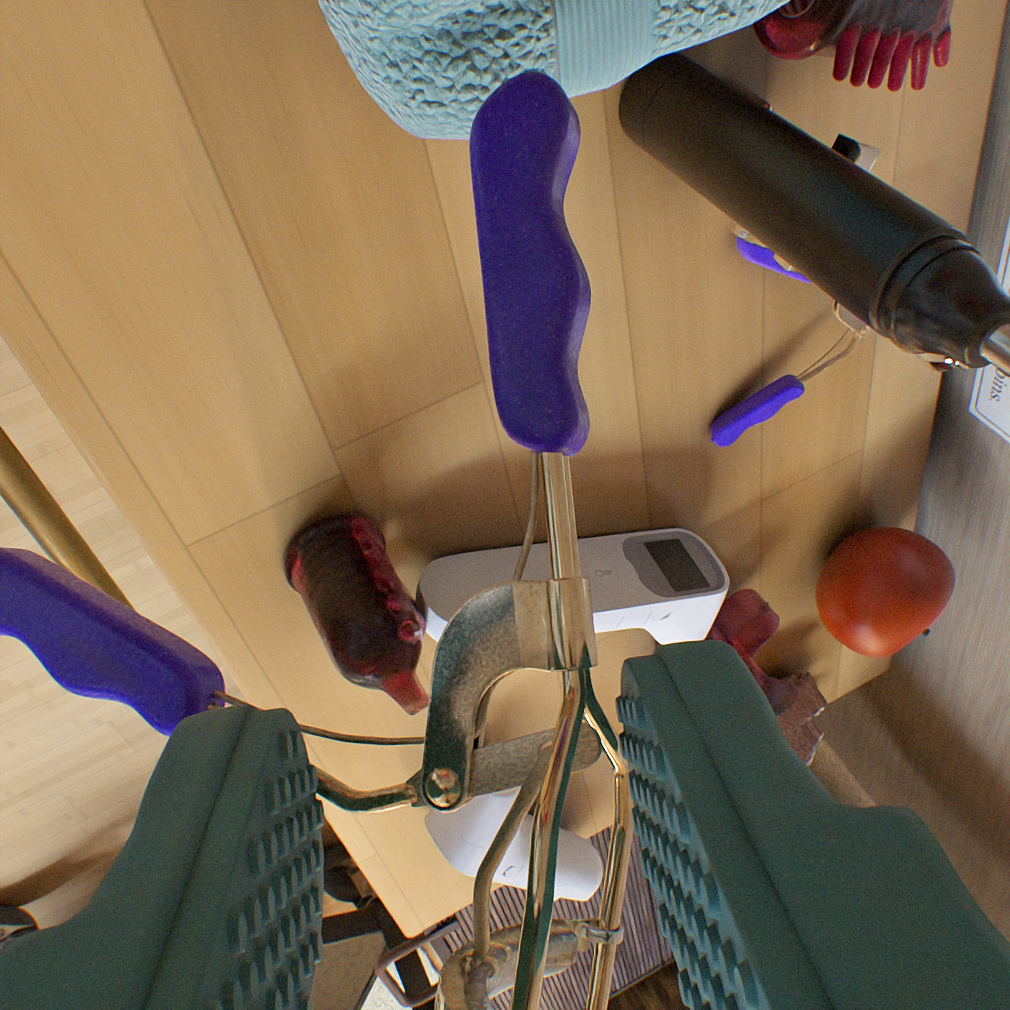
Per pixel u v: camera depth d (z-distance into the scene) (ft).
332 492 1.128
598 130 0.989
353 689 1.359
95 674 0.383
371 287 0.988
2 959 0.224
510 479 1.239
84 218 0.831
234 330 0.952
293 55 0.822
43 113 0.770
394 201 0.941
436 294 1.025
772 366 1.320
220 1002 0.216
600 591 1.298
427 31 0.590
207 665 0.386
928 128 1.178
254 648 1.228
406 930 1.857
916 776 2.273
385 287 0.994
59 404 0.922
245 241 0.903
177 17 0.769
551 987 4.118
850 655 1.947
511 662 0.340
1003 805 1.974
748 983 0.199
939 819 2.261
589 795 1.839
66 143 0.790
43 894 5.682
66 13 0.736
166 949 0.223
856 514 1.637
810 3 0.902
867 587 1.541
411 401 1.097
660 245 1.112
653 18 0.637
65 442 4.011
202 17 0.776
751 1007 0.199
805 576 1.689
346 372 1.037
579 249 1.068
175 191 0.849
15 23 0.726
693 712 0.288
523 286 0.342
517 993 0.277
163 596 4.718
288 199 0.896
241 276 0.922
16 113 0.762
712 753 0.267
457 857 1.534
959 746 2.033
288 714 0.334
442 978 0.322
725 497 1.454
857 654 1.958
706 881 0.228
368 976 6.604
